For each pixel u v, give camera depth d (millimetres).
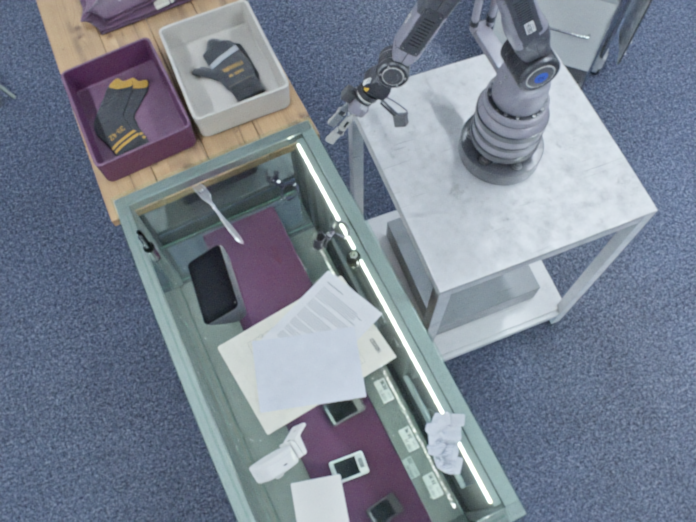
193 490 2135
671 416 2203
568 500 2102
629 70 2801
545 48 1197
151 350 2330
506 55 1274
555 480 2129
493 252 1484
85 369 2304
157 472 2159
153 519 2098
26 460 2176
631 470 2134
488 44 1480
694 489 2102
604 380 2260
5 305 2406
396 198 1543
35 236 2520
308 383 1288
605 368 2277
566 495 2108
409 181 1560
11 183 2619
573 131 1612
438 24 1046
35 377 2293
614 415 2210
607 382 2257
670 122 2690
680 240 2470
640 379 2258
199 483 2144
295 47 2870
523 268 2164
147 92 1816
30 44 2919
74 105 1699
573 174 1563
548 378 2267
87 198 2583
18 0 3036
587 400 2233
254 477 1180
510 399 2241
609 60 2824
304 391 1281
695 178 2580
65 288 2430
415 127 1621
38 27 2960
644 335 2322
